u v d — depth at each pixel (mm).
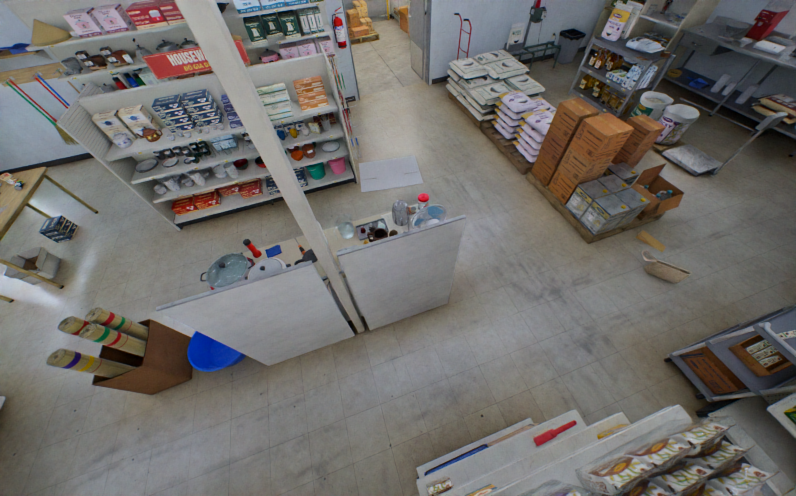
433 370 2403
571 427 1339
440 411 2219
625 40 4206
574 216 3211
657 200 2874
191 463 2103
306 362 2499
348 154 3545
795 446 1841
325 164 3982
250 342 2033
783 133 4080
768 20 3741
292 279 1602
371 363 2465
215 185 3286
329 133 3285
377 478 1993
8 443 2245
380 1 7854
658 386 2242
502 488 792
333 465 2051
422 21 4919
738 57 4350
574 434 1097
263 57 4106
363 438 2139
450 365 2420
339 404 2286
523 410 2193
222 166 3370
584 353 2421
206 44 712
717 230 3117
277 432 2193
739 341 1952
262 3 3598
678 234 3113
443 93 5353
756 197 3375
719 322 2517
